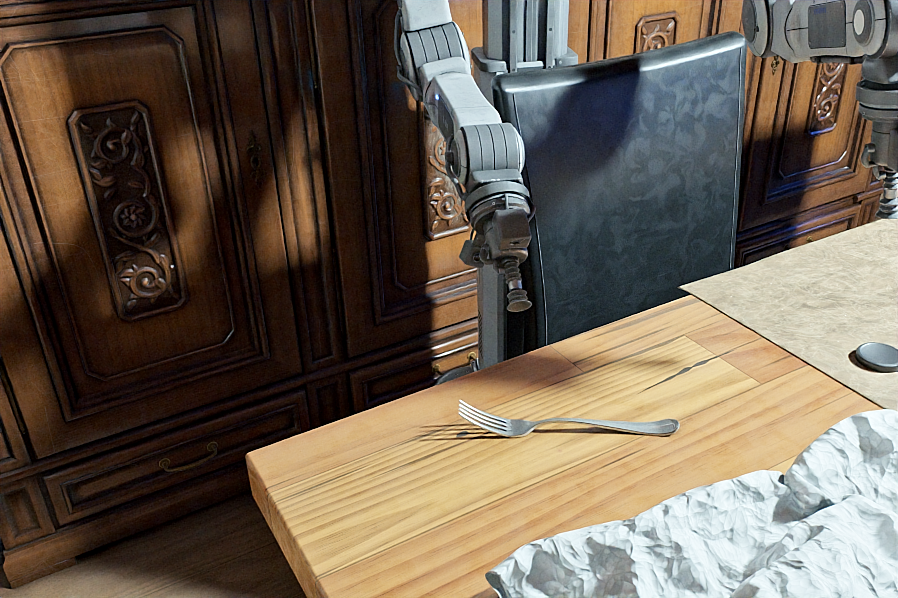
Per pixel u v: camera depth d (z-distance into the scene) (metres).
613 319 1.269
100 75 1.327
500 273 0.849
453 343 1.933
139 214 1.443
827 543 0.570
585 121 1.147
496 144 0.883
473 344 1.962
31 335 1.437
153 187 1.440
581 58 1.780
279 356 1.707
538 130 1.104
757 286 1.015
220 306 1.598
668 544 0.587
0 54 1.253
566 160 1.140
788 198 2.338
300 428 1.810
